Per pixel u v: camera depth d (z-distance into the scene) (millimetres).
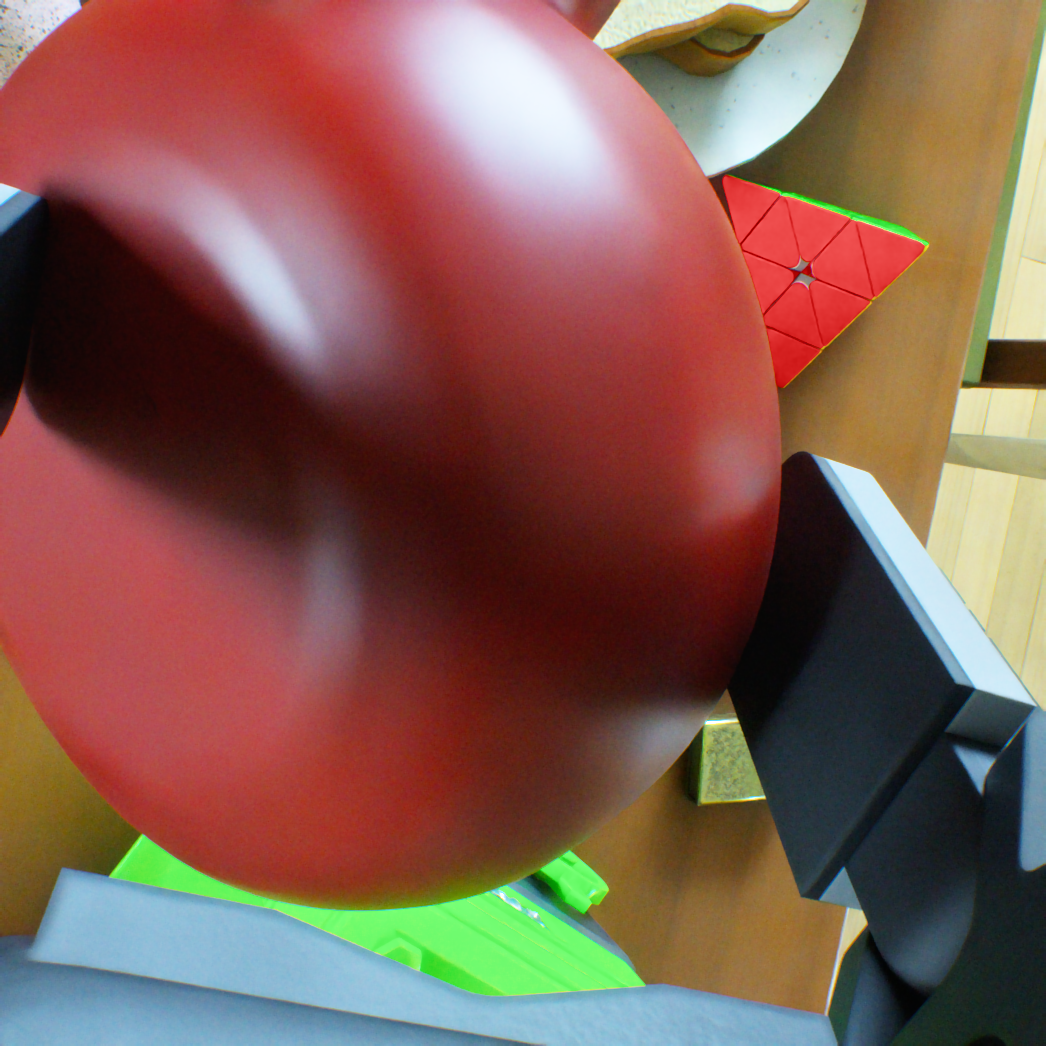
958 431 1381
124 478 91
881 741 79
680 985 486
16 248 83
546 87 80
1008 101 491
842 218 411
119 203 84
